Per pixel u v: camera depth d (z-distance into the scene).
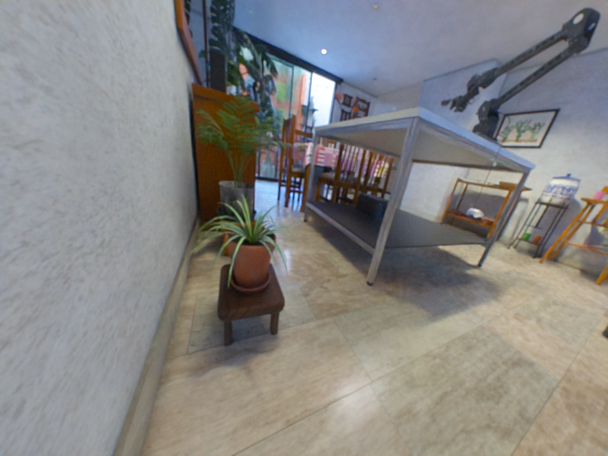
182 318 0.743
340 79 4.449
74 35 0.275
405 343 0.837
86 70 0.298
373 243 1.209
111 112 0.363
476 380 0.735
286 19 2.898
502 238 3.167
